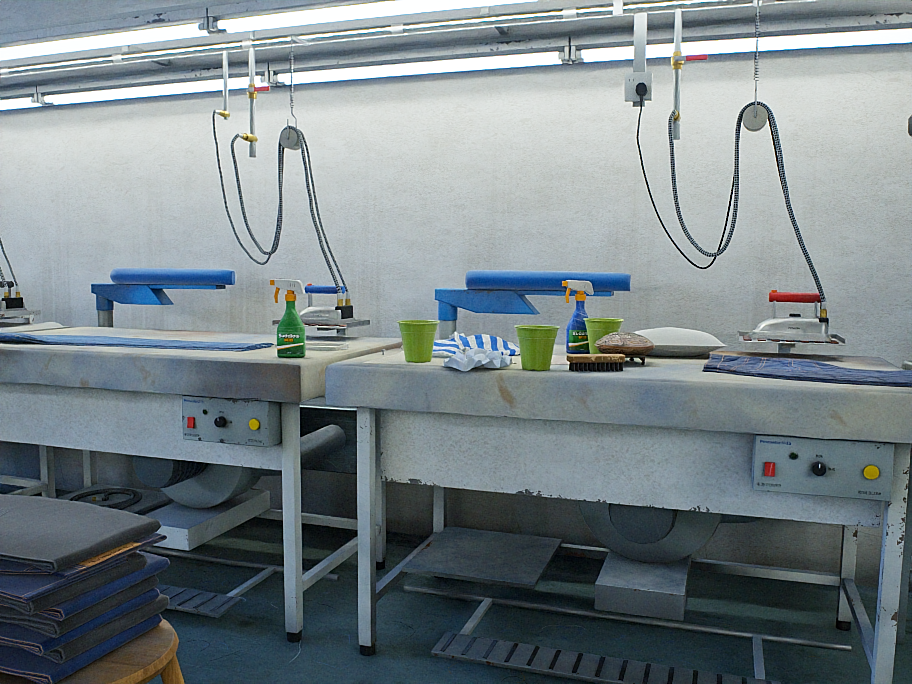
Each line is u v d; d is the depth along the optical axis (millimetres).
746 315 2846
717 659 2271
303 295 3406
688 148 2858
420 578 2868
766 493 1966
